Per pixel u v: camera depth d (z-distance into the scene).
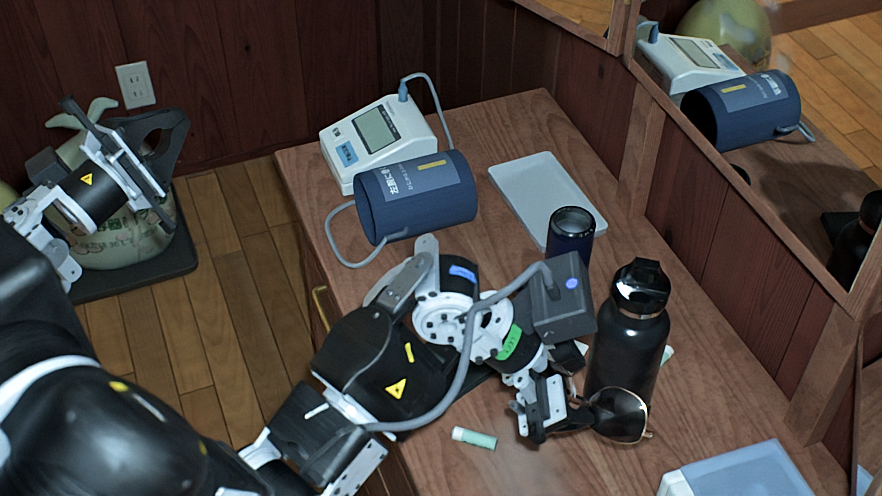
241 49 2.338
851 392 1.031
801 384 1.043
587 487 1.038
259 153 2.564
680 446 1.075
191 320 2.186
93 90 2.265
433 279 0.778
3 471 0.546
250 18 2.291
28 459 0.531
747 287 1.166
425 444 1.074
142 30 2.209
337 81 2.506
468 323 0.769
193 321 2.184
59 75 2.208
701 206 1.215
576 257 0.821
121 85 2.275
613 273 1.255
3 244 0.608
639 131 1.230
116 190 0.947
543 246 1.263
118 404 0.543
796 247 0.951
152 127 0.974
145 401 0.583
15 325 0.599
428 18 2.358
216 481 0.634
